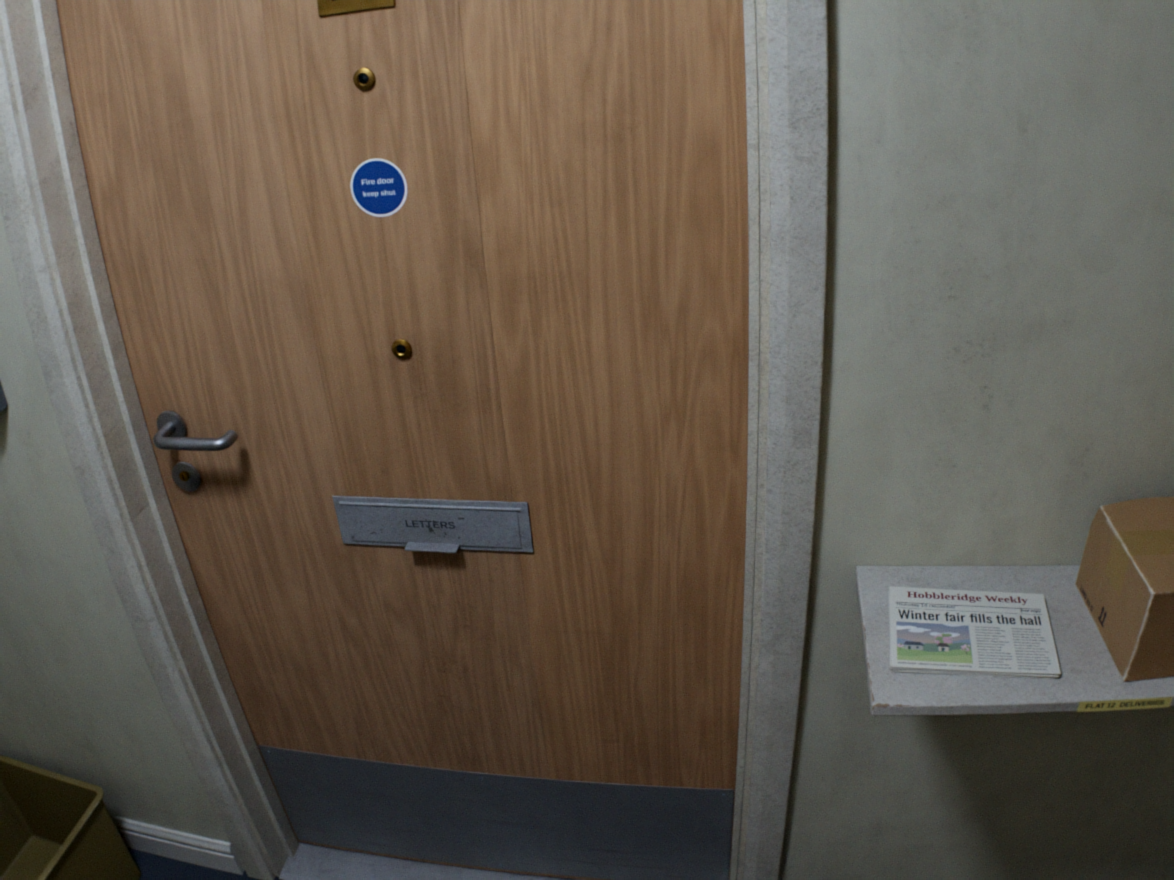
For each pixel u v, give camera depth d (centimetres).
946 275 100.3
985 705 95.5
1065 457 108.2
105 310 126.9
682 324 118.3
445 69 107.1
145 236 123.4
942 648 102.9
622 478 130.3
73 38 110.3
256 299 125.6
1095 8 83.3
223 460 139.7
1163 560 93.4
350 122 111.8
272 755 172.5
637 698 149.6
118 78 112.5
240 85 111.2
